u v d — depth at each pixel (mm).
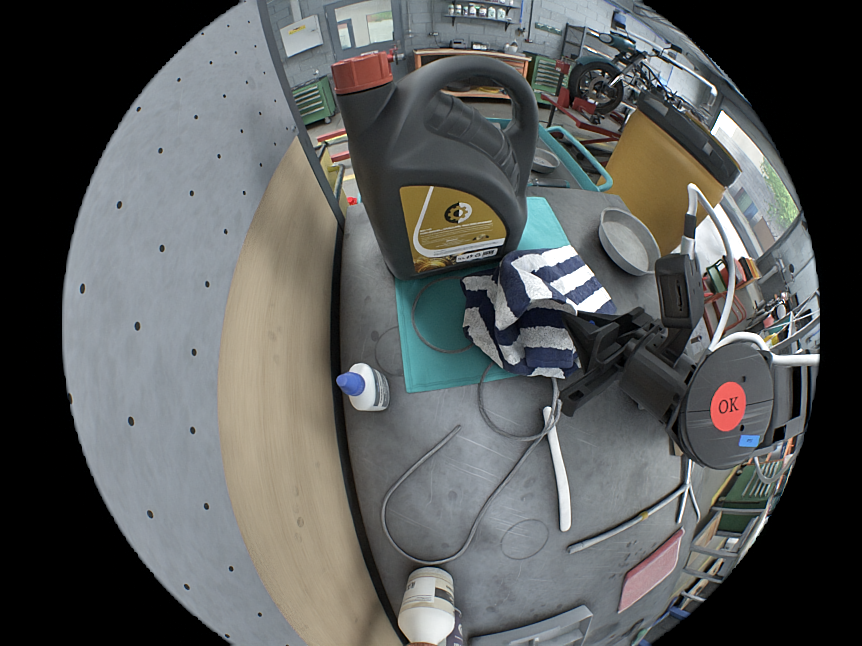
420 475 245
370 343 300
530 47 1573
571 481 233
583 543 188
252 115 91
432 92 124
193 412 63
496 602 166
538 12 842
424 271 301
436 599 130
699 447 52
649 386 127
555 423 238
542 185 507
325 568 124
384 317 312
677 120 463
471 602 169
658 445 233
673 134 567
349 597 123
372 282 331
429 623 93
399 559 202
